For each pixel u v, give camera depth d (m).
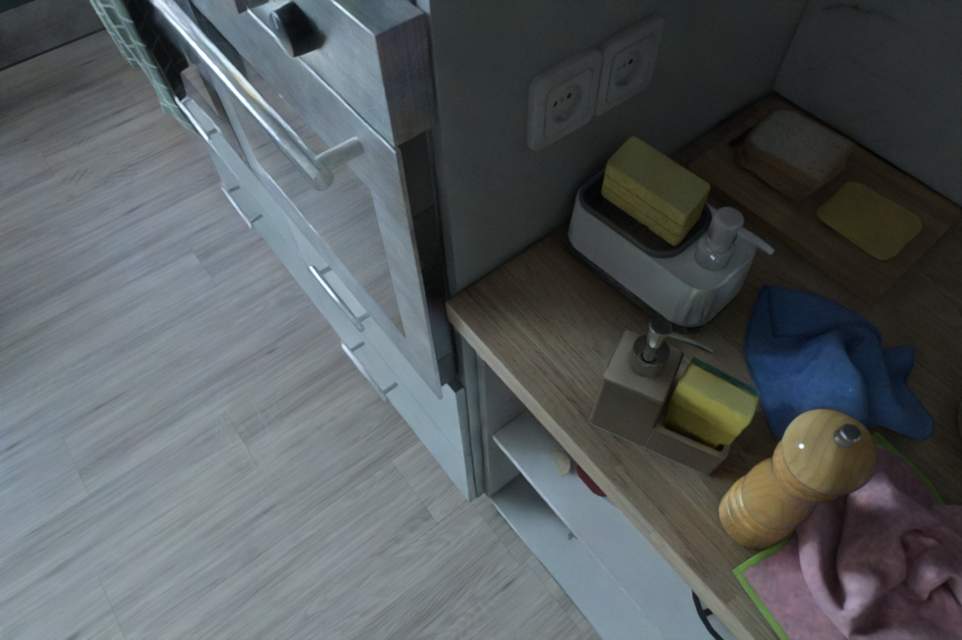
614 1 0.574
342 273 1.007
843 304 0.726
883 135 0.830
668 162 0.671
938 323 0.710
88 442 1.613
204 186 2.094
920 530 0.569
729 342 0.702
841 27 0.798
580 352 0.698
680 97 0.773
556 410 0.662
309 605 1.397
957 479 0.614
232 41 0.770
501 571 1.429
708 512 0.602
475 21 0.487
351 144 0.583
